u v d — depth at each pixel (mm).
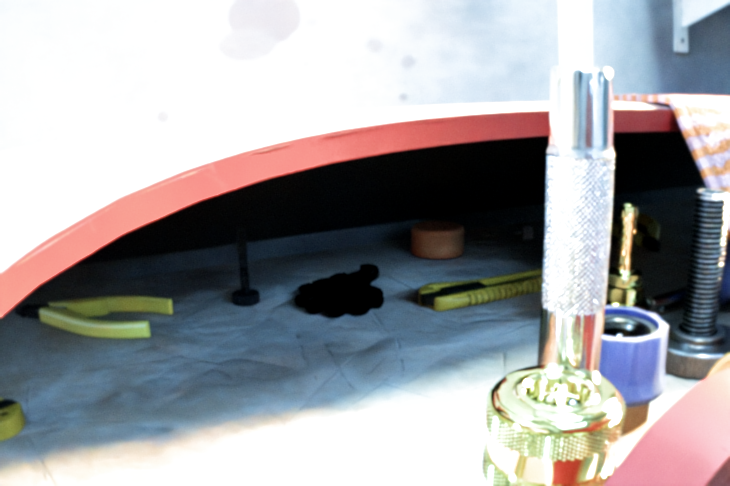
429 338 381
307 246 553
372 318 412
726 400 125
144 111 553
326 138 253
